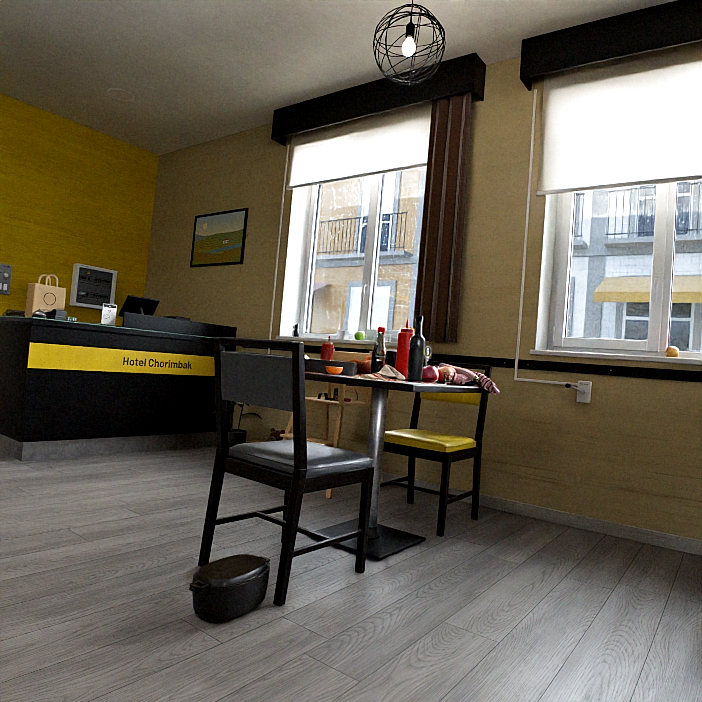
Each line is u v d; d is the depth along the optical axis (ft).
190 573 6.269
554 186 10.309
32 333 10.850
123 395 12.582
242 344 6.209
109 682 4.029
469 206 11.463
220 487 6.610
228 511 8.924
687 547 8.595
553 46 10.018
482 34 10.378
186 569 6.373
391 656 4.828
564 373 10.054
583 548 8.477
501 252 10.965
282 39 11.155
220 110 14.785
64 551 6.508
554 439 10.076
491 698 4.278
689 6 8.635
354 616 5.565
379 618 5.566
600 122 9.860
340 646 4.932
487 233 11.176
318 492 10.794
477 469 9.616
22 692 3.770
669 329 9.767
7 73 13.326
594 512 9.554
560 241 10.917
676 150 9.063
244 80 13.019
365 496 6.743
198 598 5.138
